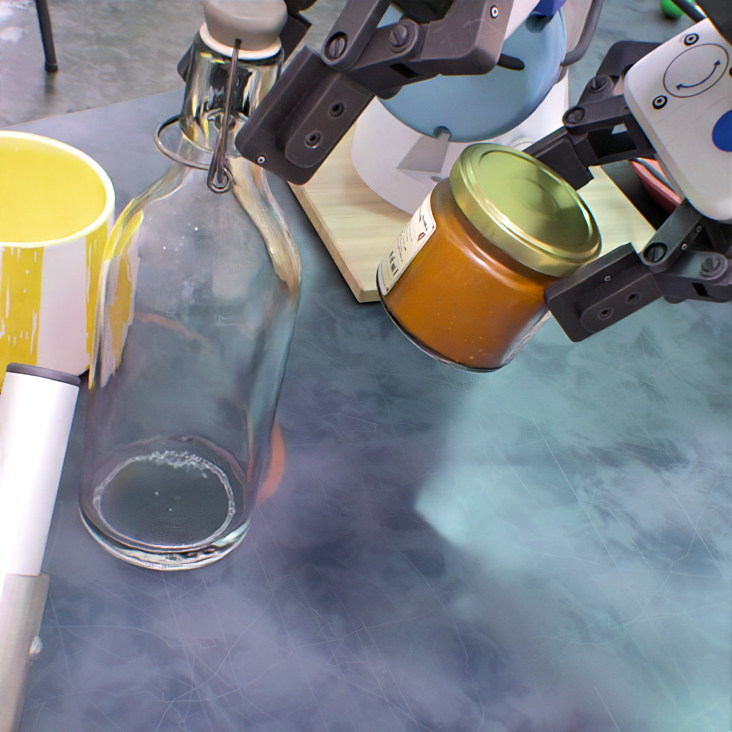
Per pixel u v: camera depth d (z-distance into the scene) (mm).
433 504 592
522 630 548
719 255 497
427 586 555
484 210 505
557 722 516
